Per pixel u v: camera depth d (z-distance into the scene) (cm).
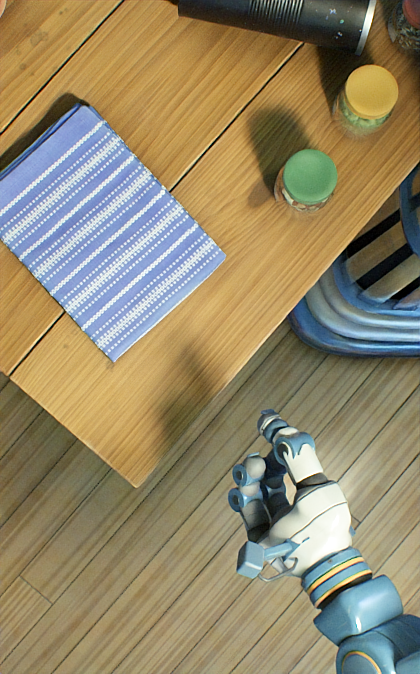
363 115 96.6
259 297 103.4
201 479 175.9
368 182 104.3
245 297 103.4
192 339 103.1
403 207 122.7
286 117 104.6
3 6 100.9
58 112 104.2
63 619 174.1
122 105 104.4
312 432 176.7
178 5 98.3
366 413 177.1
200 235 102.0
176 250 102.5
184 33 104.9
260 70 104.8
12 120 104.4
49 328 103.5
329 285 155.9
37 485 175.7
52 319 103.0
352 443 176.7
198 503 175.7
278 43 105.0
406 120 104.7
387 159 104.5
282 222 103.9
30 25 104.7
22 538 174.9
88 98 104.3
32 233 102.3
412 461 177.0
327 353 177.5
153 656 174.0
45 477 175.6
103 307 102.1
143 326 101.8
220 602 174.8
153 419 102.6
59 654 173.8
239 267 103.6
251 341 103.2
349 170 104.3
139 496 175.6
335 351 171.3
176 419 102.6
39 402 102.5
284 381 177.1
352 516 176.1
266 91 104.7
